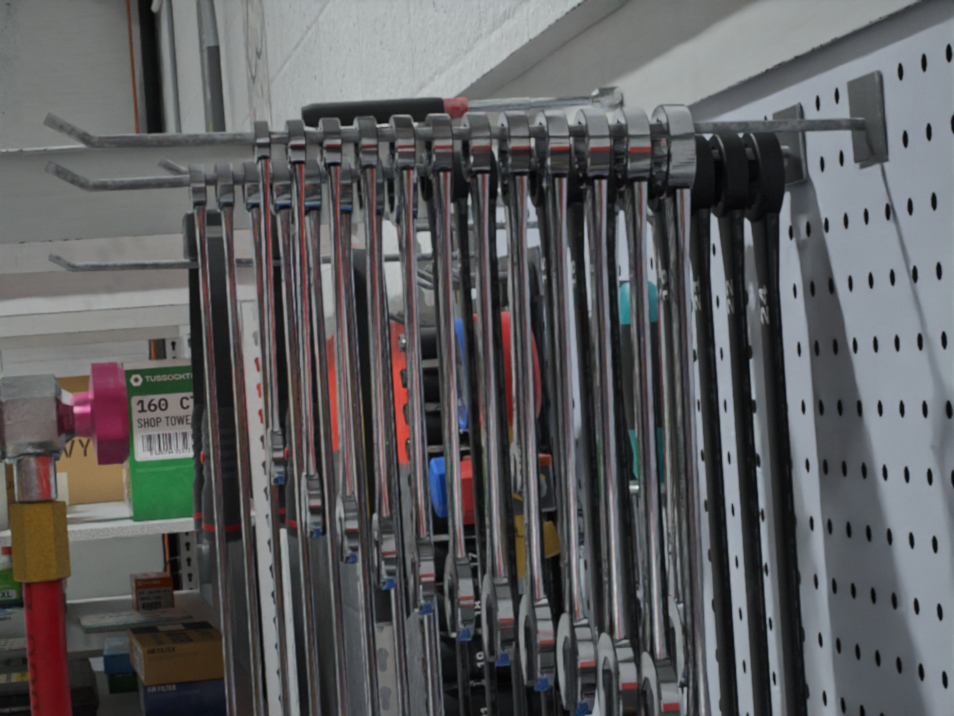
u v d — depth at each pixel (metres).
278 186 1.017
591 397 1.043
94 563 7.297
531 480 0.935
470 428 1.041
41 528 0.701
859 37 0.972
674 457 1.058
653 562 0.942
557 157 0.931
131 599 5.698
